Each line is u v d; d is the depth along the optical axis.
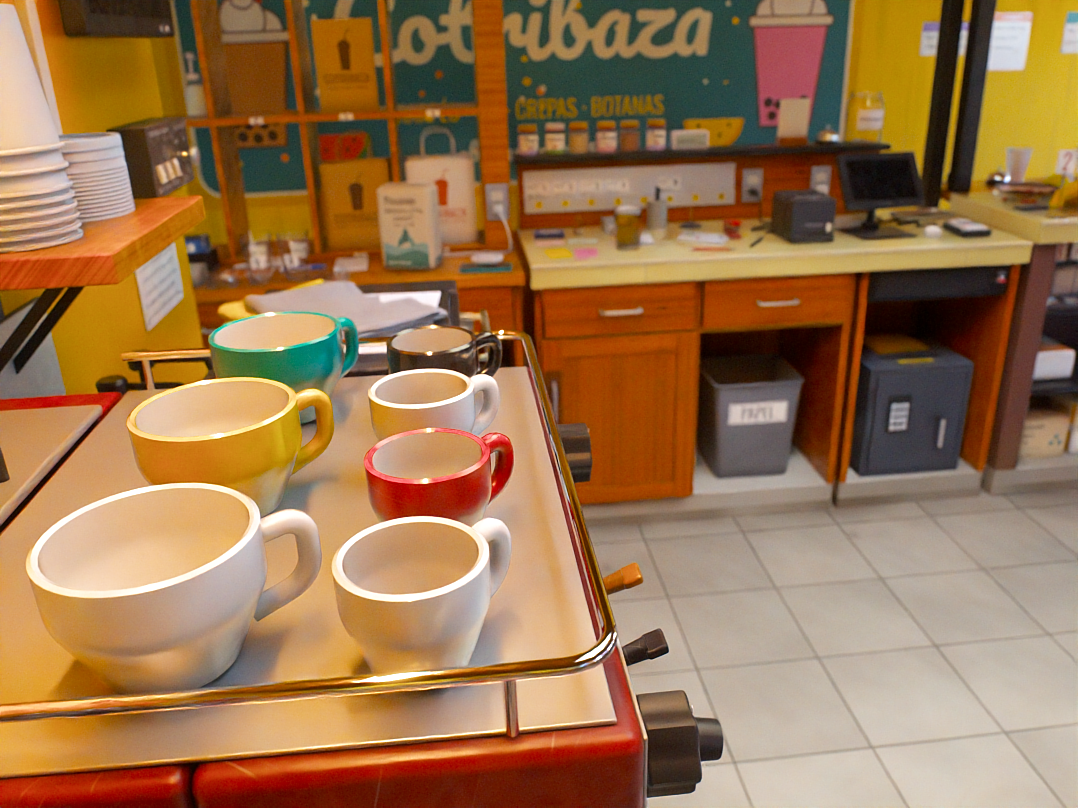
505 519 0.482
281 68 4.227
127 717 0.346
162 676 0.340
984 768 1.982
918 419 3.020
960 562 2.755
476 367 0.607
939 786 1.939
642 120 4.489
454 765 0.327
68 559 0.367
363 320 1.238
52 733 0.338
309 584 0.389
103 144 0.818
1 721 0.306
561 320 2.709
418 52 4.263
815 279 2.742
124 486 0.531
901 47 4.482
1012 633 2.423
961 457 3.190
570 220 3.133
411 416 0.497
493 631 0.391
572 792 0.336
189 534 0.400
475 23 2.654
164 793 0.318
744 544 2.895
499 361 0.637
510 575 0.432
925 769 1.986
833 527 2.976
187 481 0.446
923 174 3.347
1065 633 2.414
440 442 0.466
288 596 0.386
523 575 0.431
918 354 3.061
